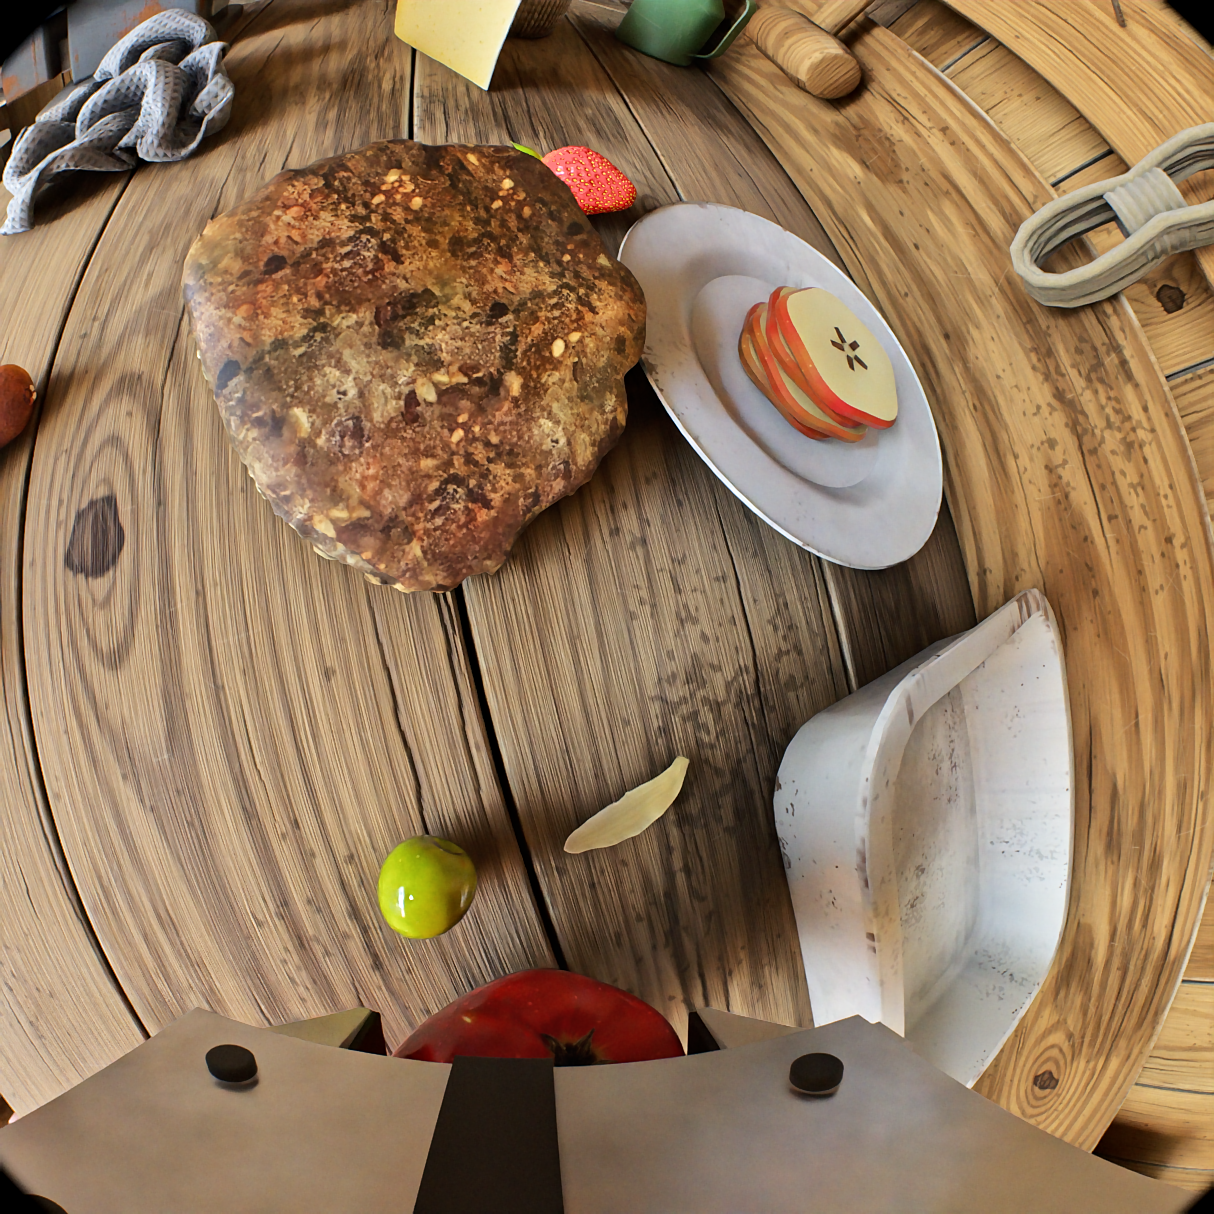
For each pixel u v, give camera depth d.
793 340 0.157
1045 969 0.158
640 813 0.136
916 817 0.187
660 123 0.209
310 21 0.115
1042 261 0.128
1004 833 0.203
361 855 0.105
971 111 0.122
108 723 0.080
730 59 0.234
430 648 0.121
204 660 0.096
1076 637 0.179
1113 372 0.131
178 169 0.091
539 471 0.116
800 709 0.170
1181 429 0.107
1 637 0.064
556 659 0.135
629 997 0.090
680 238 0.164
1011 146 0.117
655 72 0.231
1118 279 0.099
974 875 0.208
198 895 0.083
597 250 0.111
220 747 0.094
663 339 0.148
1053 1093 0.140
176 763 0.088
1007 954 0.183
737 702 0.158
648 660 0.147
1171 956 0.102
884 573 0.203
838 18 0.123
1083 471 0.161
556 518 0.142
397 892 0.090
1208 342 0.099
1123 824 0.152
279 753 0.101
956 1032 0.153
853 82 0.159
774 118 0.236
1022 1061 0.177
